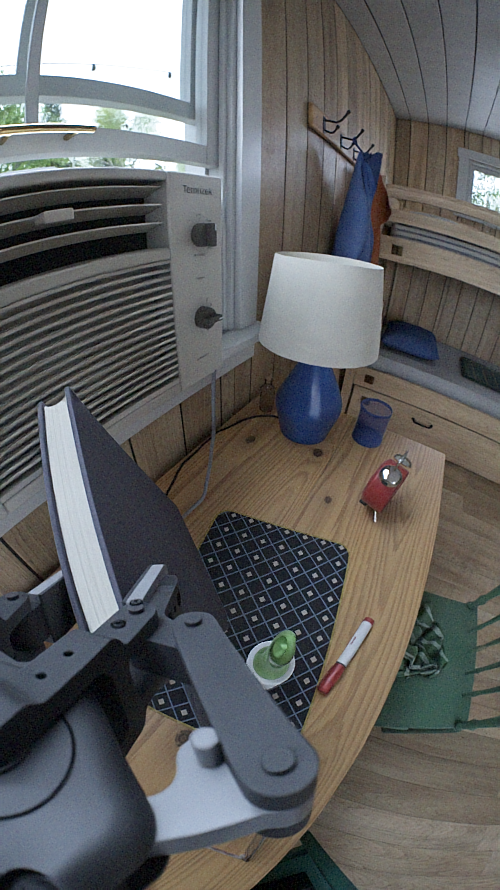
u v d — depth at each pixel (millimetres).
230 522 540
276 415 802
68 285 232
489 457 1475
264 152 463
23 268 215
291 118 457
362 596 422
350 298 433
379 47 406
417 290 1975
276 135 458
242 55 239
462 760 465
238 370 769
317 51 340
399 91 758
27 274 221
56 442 139
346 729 264
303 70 368
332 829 378
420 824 301
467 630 566
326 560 476
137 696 58
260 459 671
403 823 329
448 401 1498
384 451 692
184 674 66
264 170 496
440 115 855
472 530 1301
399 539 500
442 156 1166
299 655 355
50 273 210
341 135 638
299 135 516
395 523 529
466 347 1964
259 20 177
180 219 295
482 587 1041
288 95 400
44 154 208
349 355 490
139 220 294
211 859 116
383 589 427
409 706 448
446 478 1612
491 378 1529
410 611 391
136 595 90
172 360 401
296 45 289
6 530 348
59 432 141
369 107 747
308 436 684
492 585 1036
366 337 481
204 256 358
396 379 1642
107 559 105
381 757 578
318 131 545
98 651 50
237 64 259
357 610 404
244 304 640
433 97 680
